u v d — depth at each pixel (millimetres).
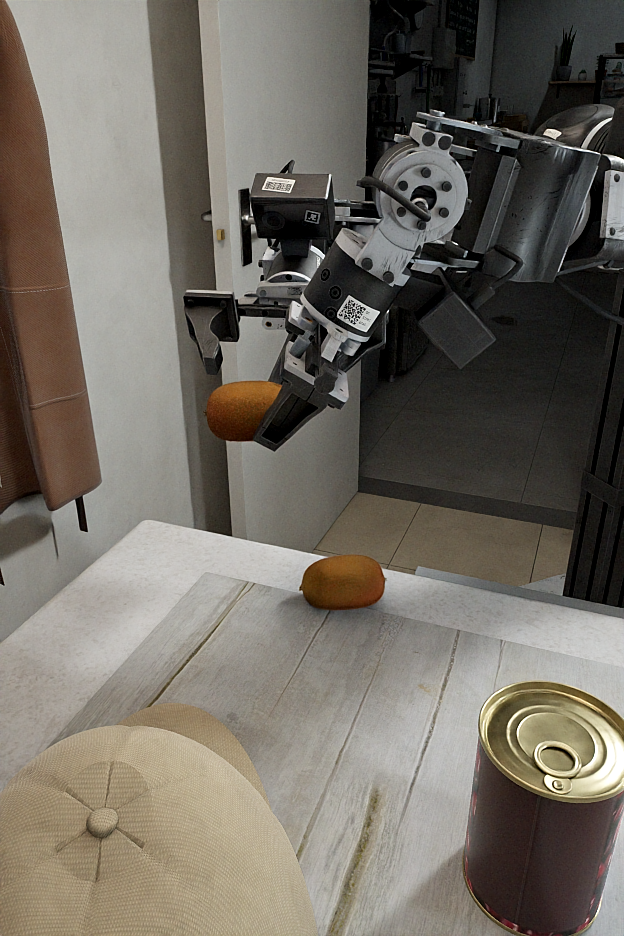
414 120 5448
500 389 3509
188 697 543
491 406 3319
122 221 1408
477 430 3083
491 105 7318
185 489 1803
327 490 2297
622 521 946
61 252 1087
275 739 507
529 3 7557
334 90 1838
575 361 3866
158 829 326
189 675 564
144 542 738
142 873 314
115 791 336
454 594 656
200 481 1869
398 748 499
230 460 1712
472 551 2267
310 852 431
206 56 1349
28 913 304
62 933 299
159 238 1531
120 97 1345
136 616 633
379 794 466
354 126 2003
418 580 676
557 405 3322
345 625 615
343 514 2475
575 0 7406
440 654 582
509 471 2746
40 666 578
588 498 977
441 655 581
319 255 676
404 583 672
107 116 1320
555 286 5375
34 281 1071
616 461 922
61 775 342
